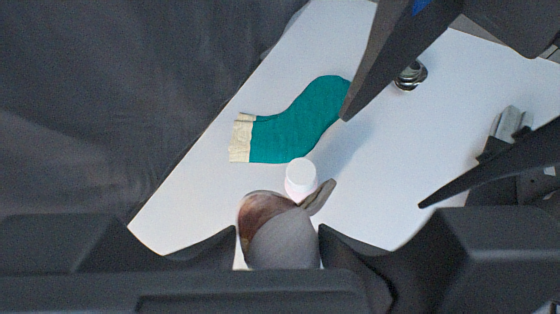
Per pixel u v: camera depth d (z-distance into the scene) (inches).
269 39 22.89
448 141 19.07
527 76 21.06
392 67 5.39
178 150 19.52
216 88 19.81
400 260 2.42
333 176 18.42
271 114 20.82
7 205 11.02
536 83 20.74
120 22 11.43
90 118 12.43
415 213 17.08
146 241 17.22
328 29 24.38
